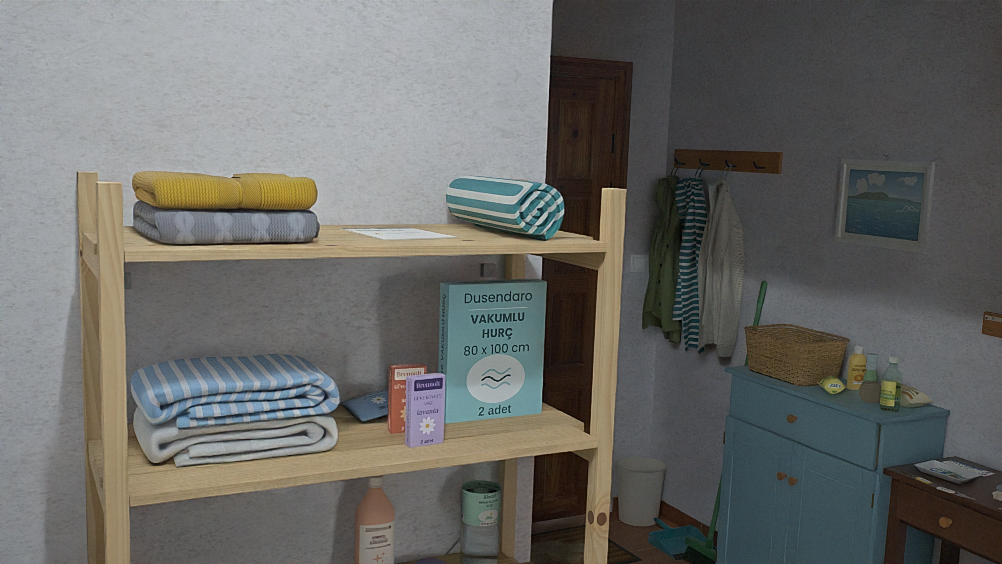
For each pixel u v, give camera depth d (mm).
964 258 3315
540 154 2244
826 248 3867
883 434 3259
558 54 4423
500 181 1904
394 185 2096
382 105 2058
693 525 4667
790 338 3969
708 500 4576
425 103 2101
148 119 1855
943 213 3382
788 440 3630
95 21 1790
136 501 1521
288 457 1732
